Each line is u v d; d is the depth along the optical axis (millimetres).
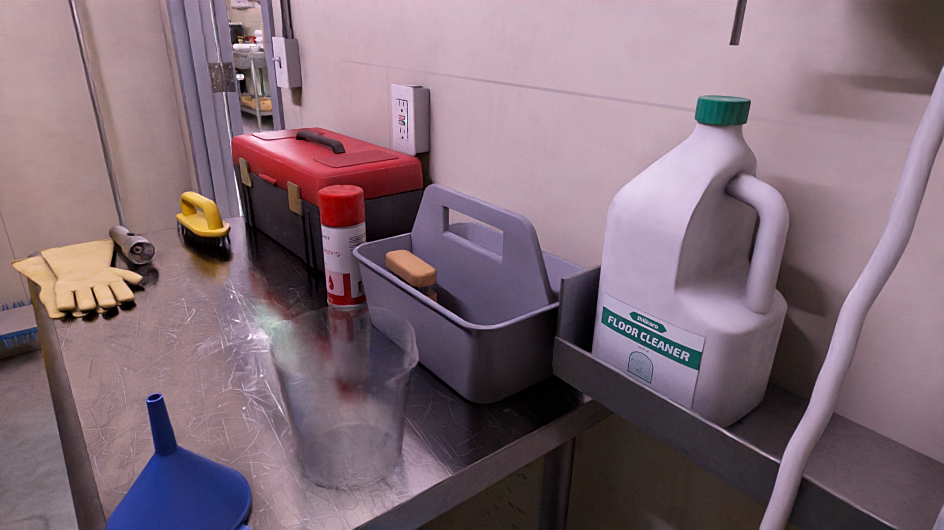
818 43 521
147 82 2369
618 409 585
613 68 698
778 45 547
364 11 1111
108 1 2206
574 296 624
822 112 531
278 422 629
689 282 531
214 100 2344
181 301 888
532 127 828
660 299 537
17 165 2193
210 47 2274
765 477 469
